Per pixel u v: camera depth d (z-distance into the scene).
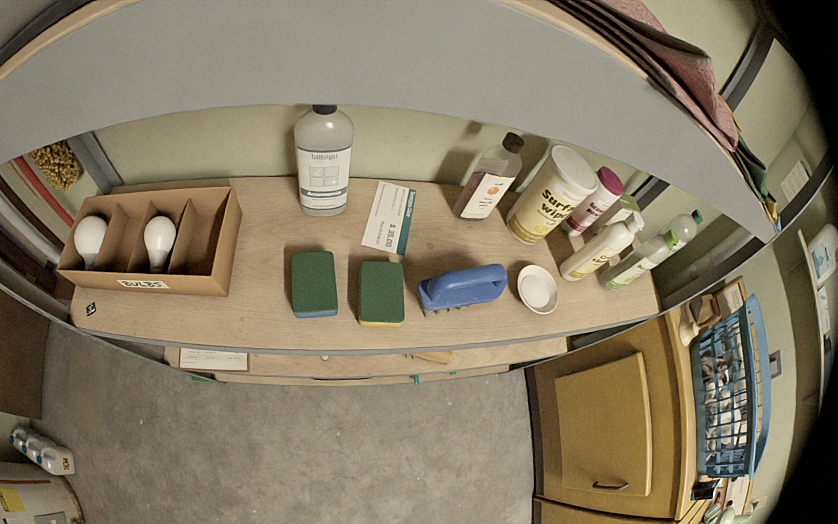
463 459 1.144
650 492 0.428
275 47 0.061
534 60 0.063
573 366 1.000
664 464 0.428
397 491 1.054
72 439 0.835
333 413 1.198
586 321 0.487
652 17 0.086
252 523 0.895
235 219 0.463
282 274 0.461
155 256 0.405
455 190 0.590
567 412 0.944
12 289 0.218
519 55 0.062
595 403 0.804
